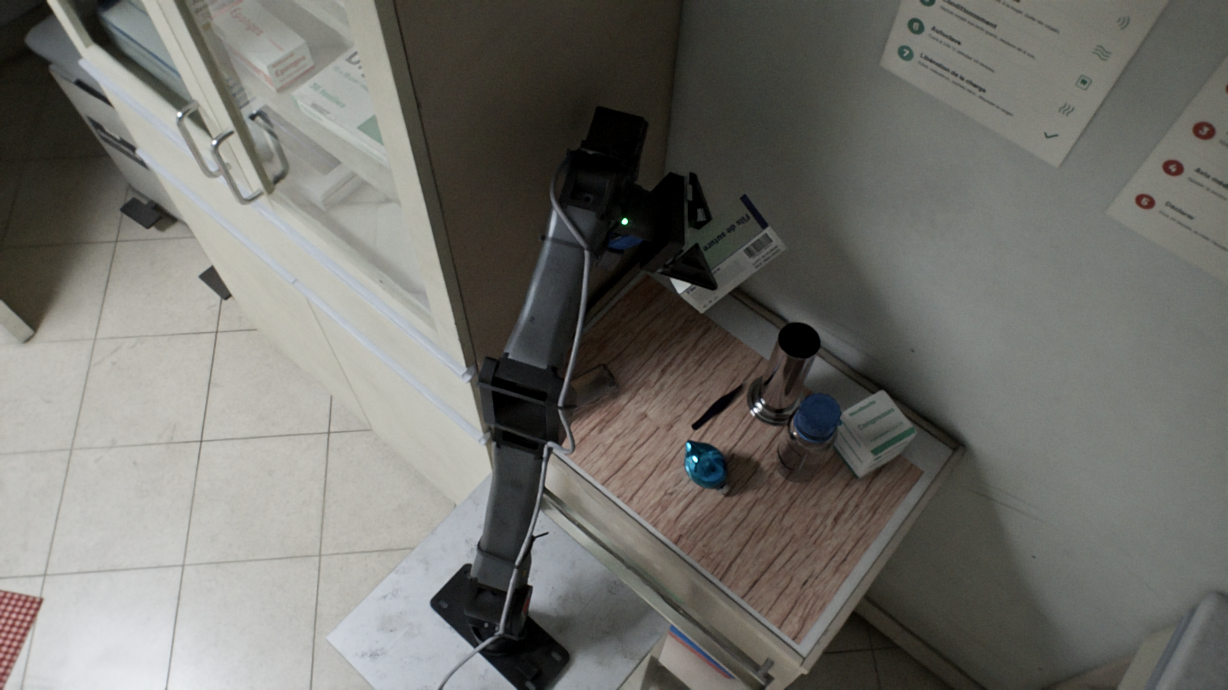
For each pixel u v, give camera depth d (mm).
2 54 2769
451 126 895
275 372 2315
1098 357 1062
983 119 941
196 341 2351
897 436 1260
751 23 1068
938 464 1342
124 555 2083
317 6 867
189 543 2100
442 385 1404
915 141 1025
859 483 1324
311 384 2302
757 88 1136
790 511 1301
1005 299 1099
